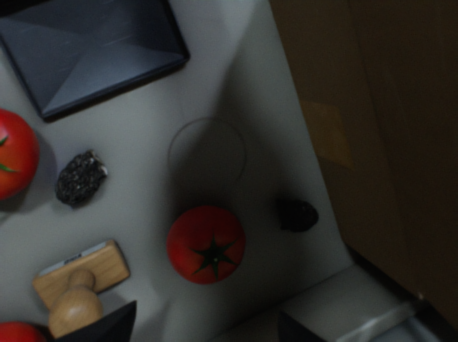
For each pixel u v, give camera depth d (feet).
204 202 1.041
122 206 0.984
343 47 0.744
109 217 0.982
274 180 1.081
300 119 1.060
